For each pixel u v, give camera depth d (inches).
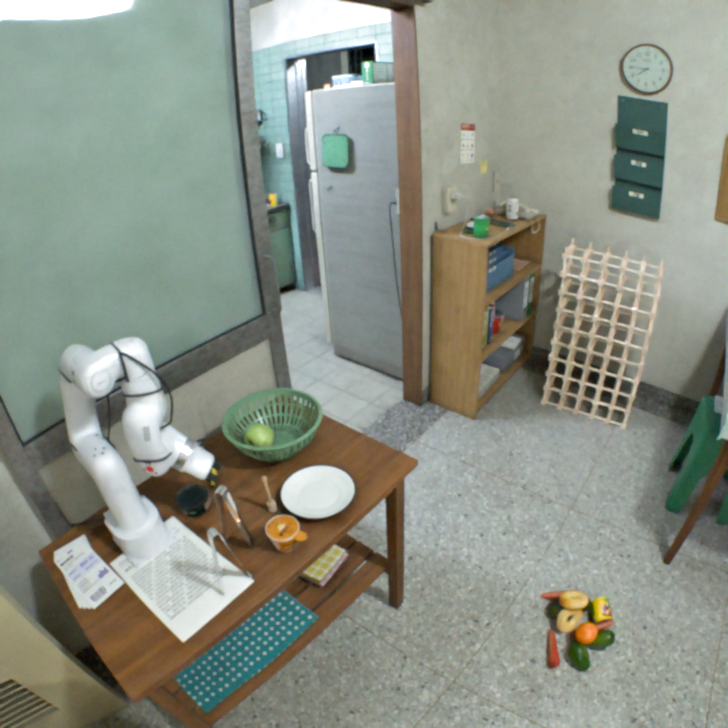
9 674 33.14
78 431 34.85
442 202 84.32
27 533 40.88
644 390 99.49
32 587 42.13
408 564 68.73
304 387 111.62
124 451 48.33
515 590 62.83
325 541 39.49
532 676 50.35
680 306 85.39
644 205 79.78
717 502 70.16
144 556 37.21
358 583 56.01
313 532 40.40
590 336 86.99
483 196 96.25
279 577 36.31
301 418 52.56
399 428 97.02
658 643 50.21
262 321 58.44
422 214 80.85
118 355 31.65
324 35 107.48
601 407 98.43
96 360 30.50
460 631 58.02
